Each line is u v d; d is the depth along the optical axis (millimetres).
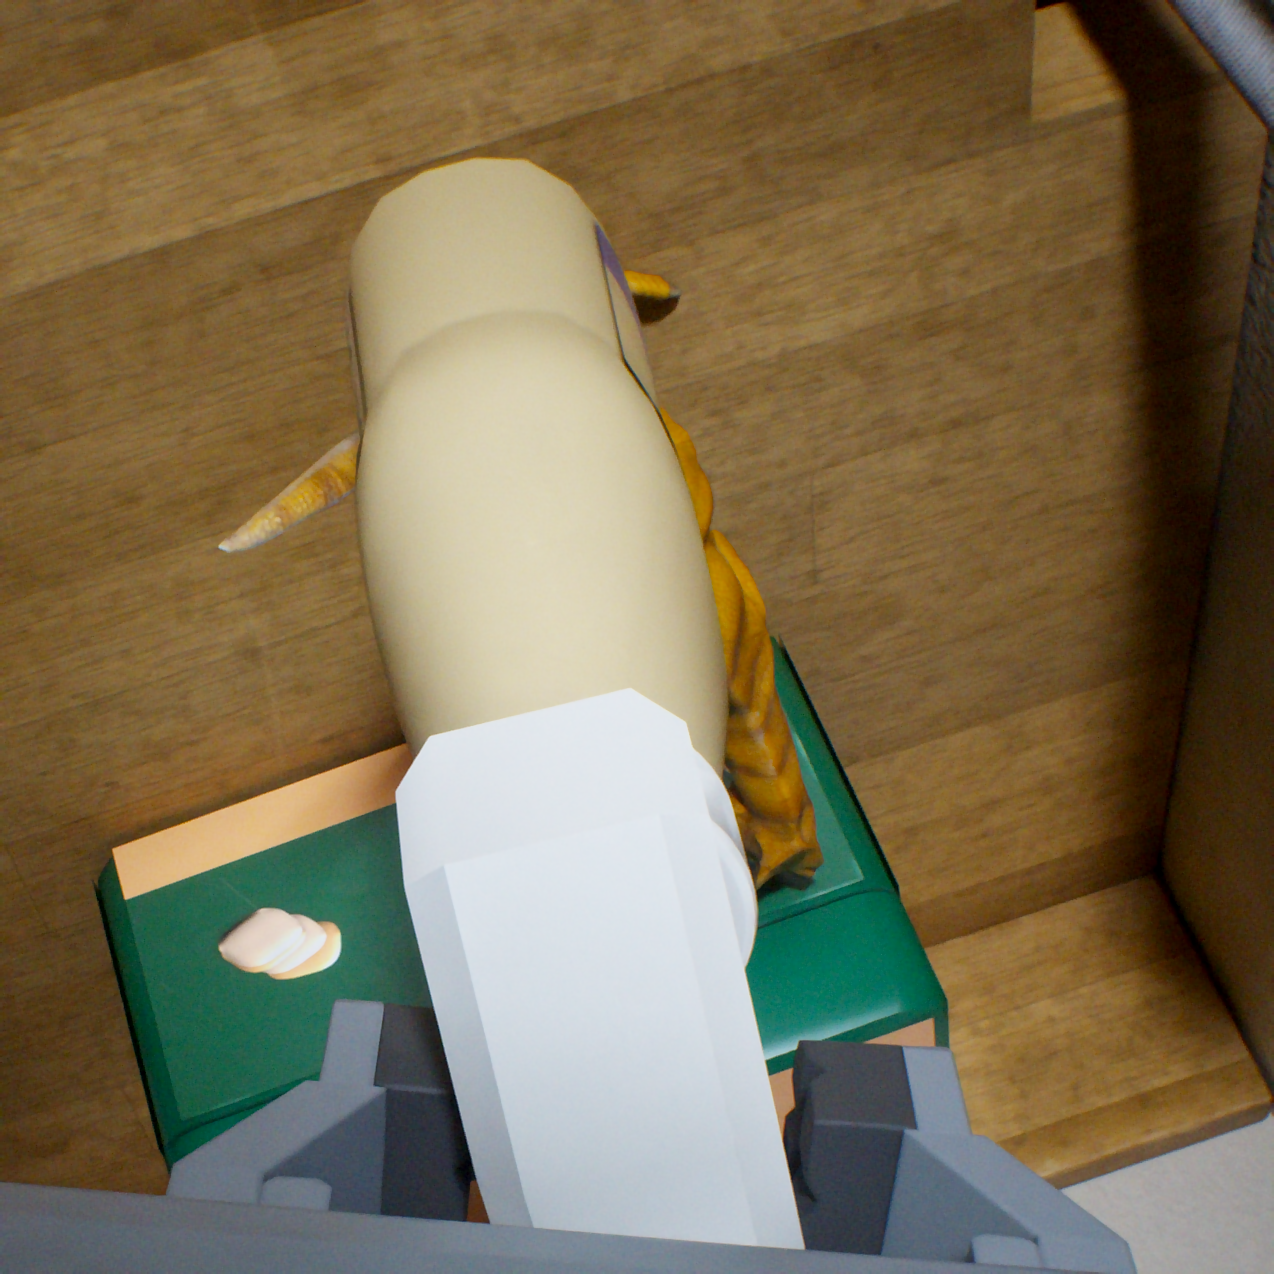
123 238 491
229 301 511
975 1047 773
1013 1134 755
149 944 625
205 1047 606
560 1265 187
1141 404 610
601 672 269
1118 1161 751
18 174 472
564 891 202
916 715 693
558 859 202
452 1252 188
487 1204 213
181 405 531
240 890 628
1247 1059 754
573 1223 209
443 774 212
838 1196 227
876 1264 190
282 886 625
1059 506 634
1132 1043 764
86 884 658
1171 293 580
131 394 525
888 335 568
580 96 491
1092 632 682
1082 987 778
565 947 203
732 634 514
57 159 471
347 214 501
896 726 694
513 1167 207
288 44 464
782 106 505
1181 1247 743
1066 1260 203
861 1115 224
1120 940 784
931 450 604
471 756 213
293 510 411
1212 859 744
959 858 759
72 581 566
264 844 633
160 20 452
